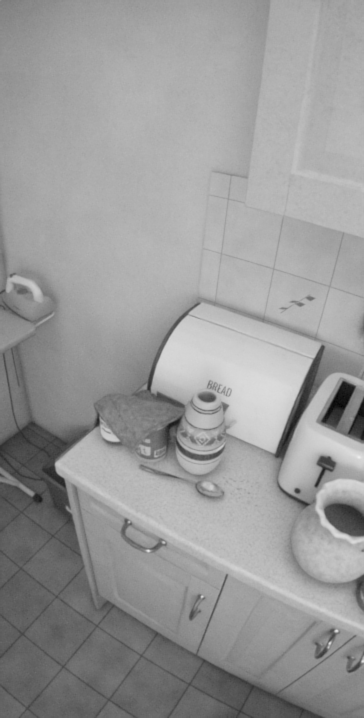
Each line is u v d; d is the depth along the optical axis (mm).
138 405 840
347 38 458
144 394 993
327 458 696
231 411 920
